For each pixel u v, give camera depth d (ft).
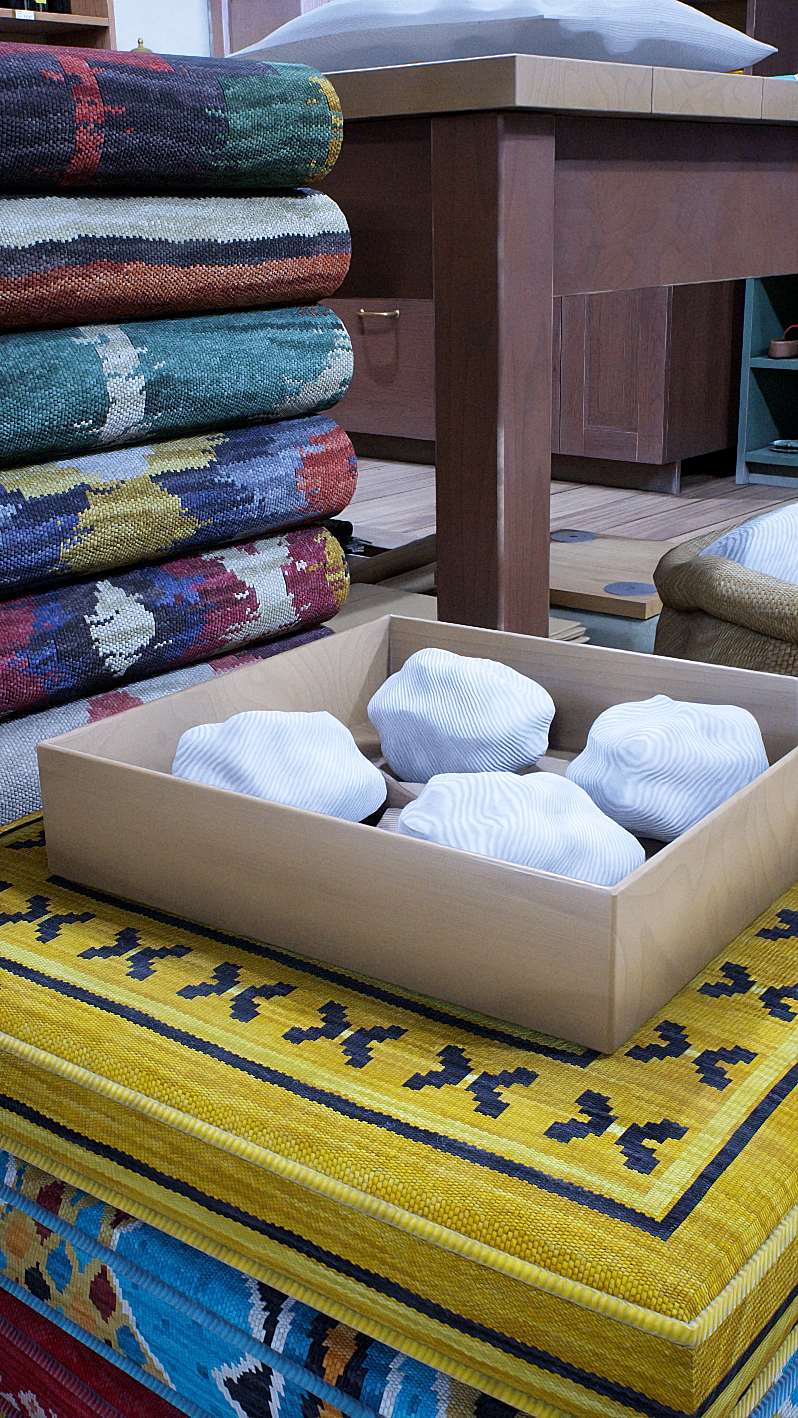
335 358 3.420
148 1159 1.975
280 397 3.332
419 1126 1.806
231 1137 1.864
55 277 2.802
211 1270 2.025
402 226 3.985
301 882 2.147
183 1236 1.973
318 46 4.292
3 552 2.829
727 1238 1.622
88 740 2.495
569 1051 1.937
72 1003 2.114
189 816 2.247
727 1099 1.835
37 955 2.241
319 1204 1.799
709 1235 1.620
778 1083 1.872
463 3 3.971
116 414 2.982
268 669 2.853
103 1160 2.042
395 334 13.189
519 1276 1.624
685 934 2.043
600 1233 1.623
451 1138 1.780
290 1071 1.930
